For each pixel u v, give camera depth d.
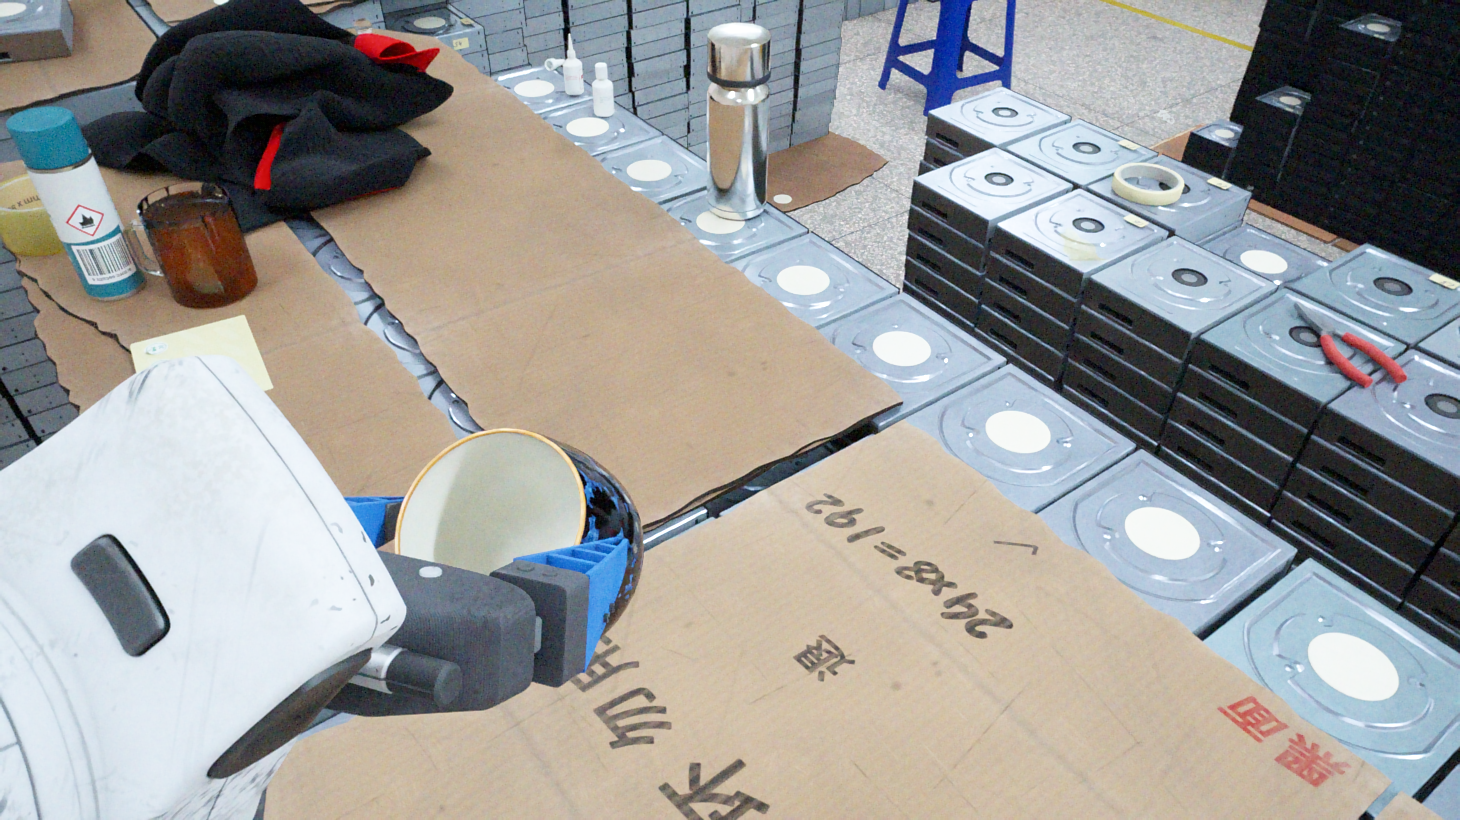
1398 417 1.068
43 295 1.040
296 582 0.177
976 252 1.411
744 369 0.958
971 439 0.903
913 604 0.754
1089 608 0.754
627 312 1.023
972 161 1.497
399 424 0.891
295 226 1.169
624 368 0.955
